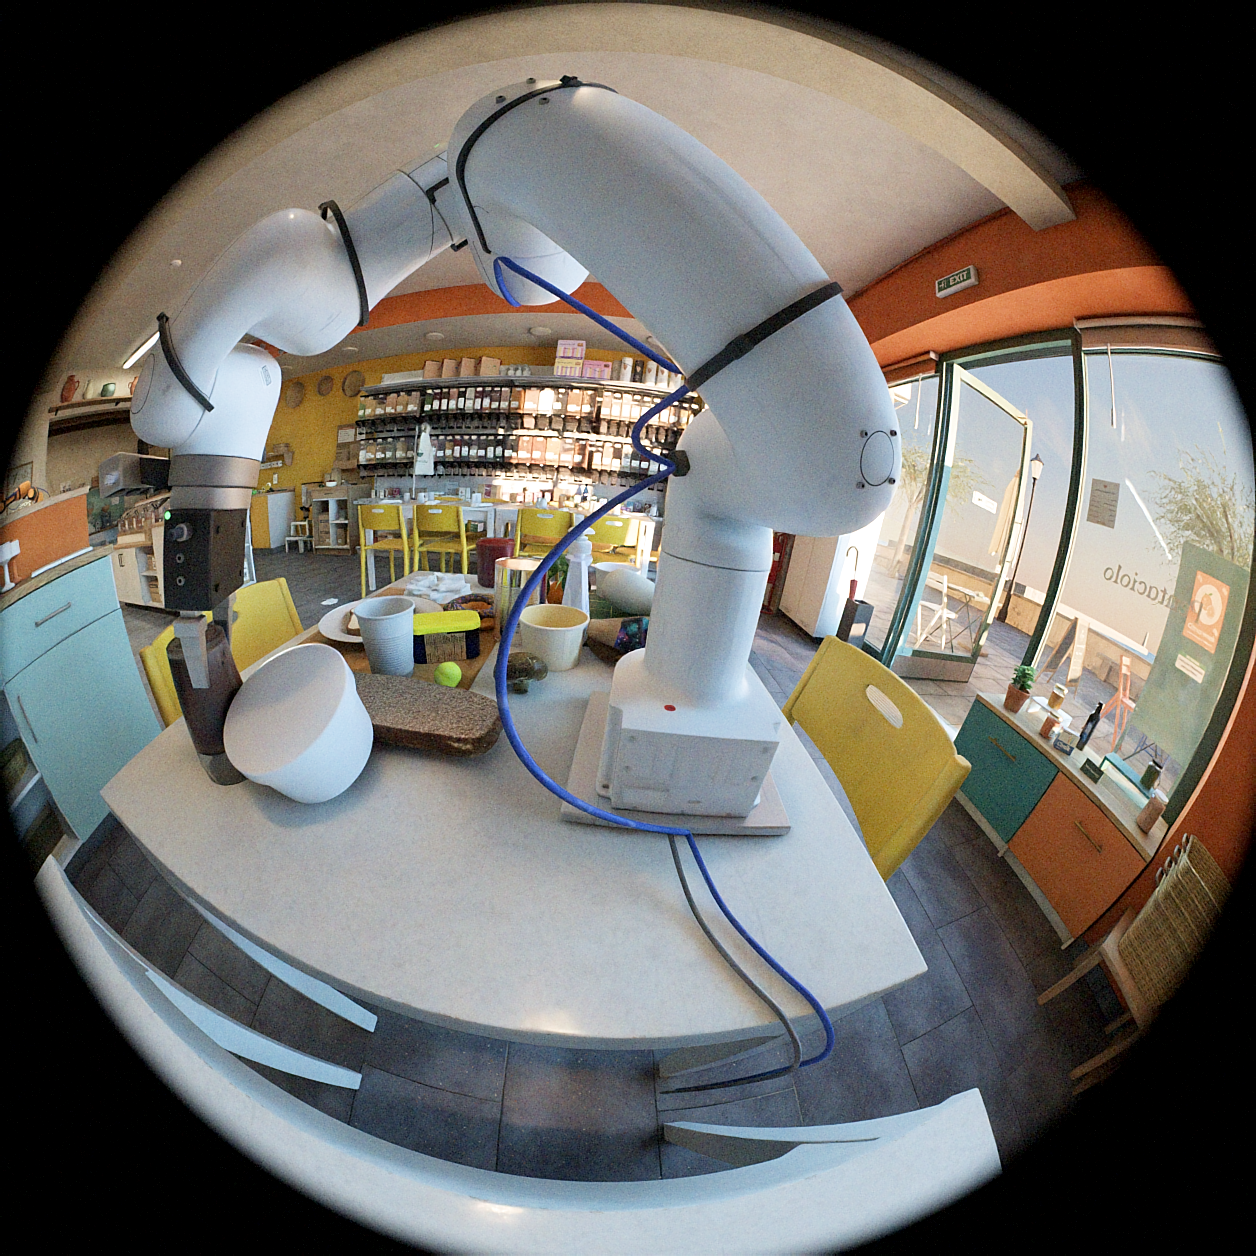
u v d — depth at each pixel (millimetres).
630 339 148
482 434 3559
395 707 289
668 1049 482
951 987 496
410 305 2459
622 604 650
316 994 275
